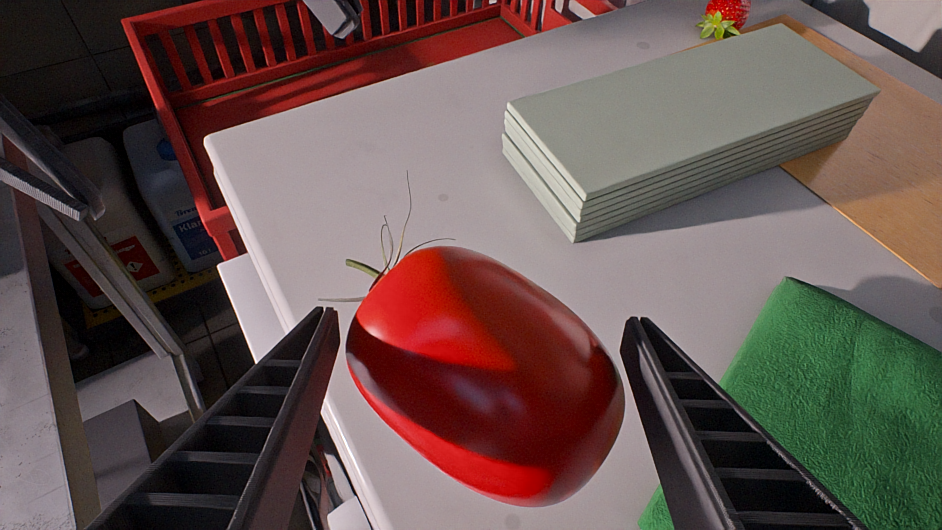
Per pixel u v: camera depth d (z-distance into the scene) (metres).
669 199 0.369
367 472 0.267
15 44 1.307
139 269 1.224
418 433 0.126
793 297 0.317
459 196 0.379
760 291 0.338
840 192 0.390
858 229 0.371
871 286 0.343
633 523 0.256
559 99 0.374
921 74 0.483
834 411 0.280
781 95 0.382
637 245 0.357
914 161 0.412
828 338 0.299
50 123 1.388
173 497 0.085
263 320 0.412
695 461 0.096
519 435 0.118
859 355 0.294
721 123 0.362
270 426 0.100
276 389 0.108
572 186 0.331
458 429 0.120
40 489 0.387
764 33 0.429
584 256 0.350
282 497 0.097
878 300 0.336
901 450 0.268
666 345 0.127
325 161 0.396
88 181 0.105
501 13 1.011
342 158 0.398
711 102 0.375
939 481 0.260
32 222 0.578
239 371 1.220
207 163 0.763
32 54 1.338
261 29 0.816
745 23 0.526
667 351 0.127
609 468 0.271
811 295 0.316
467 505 0.259
